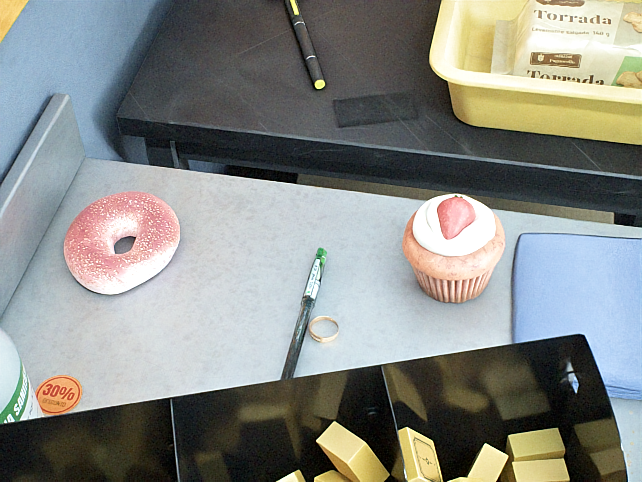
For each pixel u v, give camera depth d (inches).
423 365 23.01
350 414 23.93
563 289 31.06
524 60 35.92
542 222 33.53
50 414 29.22
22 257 32.43
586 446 24.03
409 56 39.43
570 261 31.84
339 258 32.78
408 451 23.69
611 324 30.08
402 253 32.83
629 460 27.69
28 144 32.67
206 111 37.69
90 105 37.98
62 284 32.43
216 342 30.74
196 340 30.81
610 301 30.74
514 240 33.05
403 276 32.20
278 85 38.53
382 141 36.32
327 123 37.04
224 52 39.95
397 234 33.38
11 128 32.22
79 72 36.65
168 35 40.78
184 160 40.61
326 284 32.09
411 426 24.72
